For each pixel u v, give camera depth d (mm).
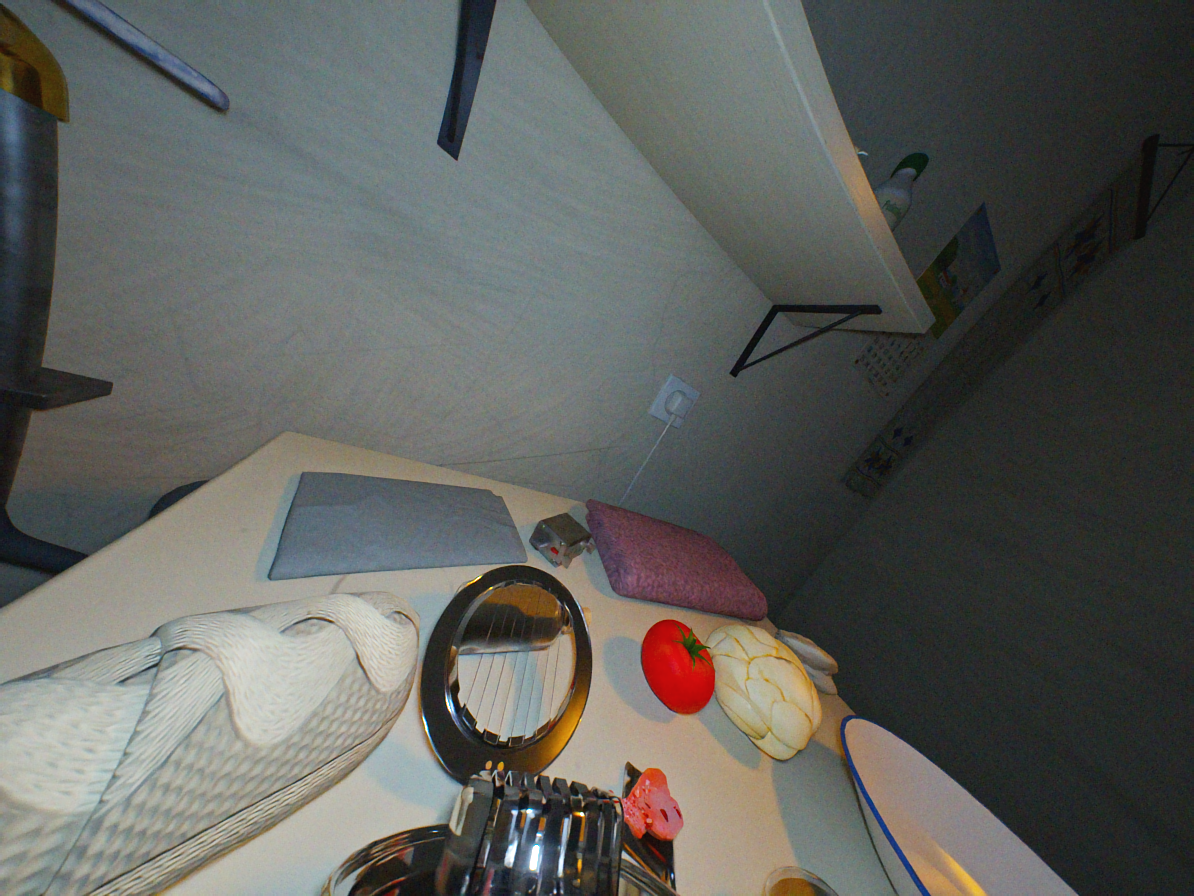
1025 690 804
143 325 317
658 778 177
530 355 447
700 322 533
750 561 952
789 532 967
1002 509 893
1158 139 738
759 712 240
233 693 105
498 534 301
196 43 275
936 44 495
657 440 579
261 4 277
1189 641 714
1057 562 818
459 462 474
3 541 293
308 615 126
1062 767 761
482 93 330
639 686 244
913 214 611
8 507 343
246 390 356
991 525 897
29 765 91
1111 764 732
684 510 732
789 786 242
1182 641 717
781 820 219
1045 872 255
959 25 497
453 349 408
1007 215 704
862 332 700
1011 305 838
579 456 553
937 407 937
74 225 288
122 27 215
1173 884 688
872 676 978
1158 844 698
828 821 237
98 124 276
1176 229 884
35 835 89
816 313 529
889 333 730
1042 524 846
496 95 334
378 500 265
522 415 480
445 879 91
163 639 113
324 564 200
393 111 314
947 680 880
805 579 1154
